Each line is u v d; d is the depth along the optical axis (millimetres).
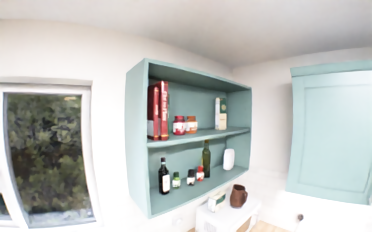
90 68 612
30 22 376
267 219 985
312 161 579
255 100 1193
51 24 453
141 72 547
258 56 1020
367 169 319
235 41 824
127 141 684
